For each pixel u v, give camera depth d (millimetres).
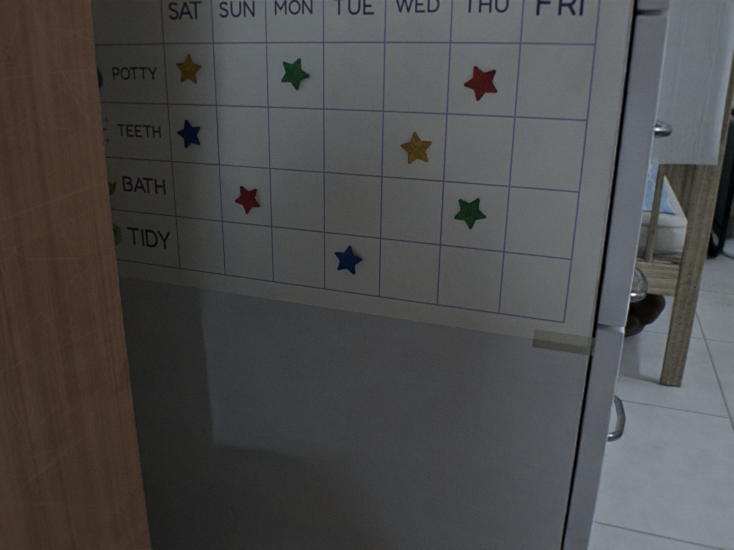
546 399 440
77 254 290
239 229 488
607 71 366
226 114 463
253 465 555
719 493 977
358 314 474
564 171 391
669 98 1168
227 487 575
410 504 508
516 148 397
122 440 336
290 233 473
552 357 430
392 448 498
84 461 309
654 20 353
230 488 574
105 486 326
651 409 1225
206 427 562
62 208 278
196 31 452
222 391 543
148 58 473
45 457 284
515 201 407
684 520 918
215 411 553
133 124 495
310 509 547
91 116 288
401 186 432
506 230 415
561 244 405
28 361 269
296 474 541
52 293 278
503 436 461
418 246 440
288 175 459
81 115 282
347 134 435
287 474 544
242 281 501
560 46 371
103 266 308
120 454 336
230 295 511
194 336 537
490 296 432
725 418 1192
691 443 1112
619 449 1095
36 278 268
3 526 264
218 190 484
